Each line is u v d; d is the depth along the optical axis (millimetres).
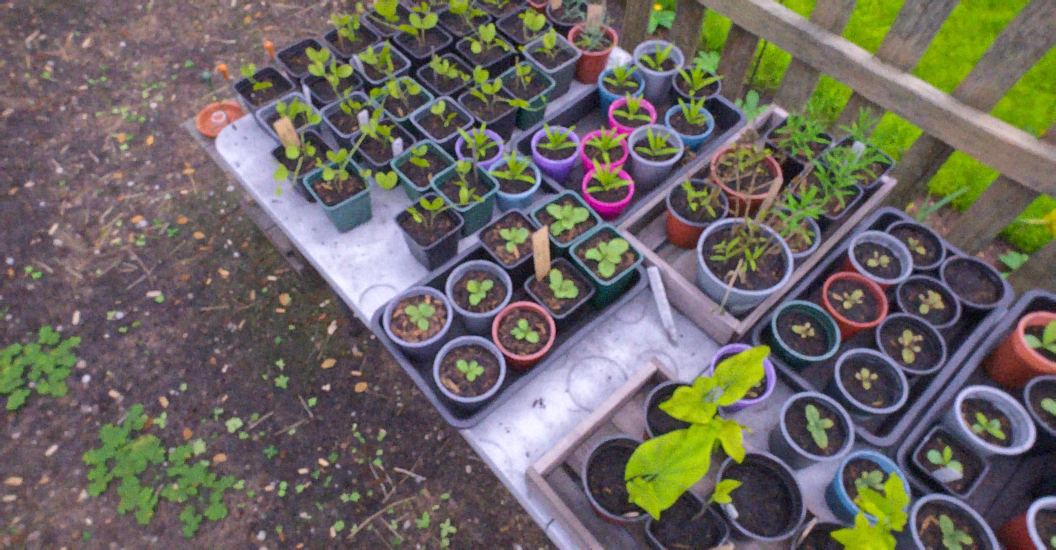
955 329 1004
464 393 847
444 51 1228
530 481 818
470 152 1102
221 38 2473
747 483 797
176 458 1613
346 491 1579
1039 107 2316
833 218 972
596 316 941
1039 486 861
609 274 929
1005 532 821
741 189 1033
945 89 2358
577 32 1260
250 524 1536
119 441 1634
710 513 768
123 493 1569
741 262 884
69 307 1841
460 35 1226
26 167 2115
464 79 1188
